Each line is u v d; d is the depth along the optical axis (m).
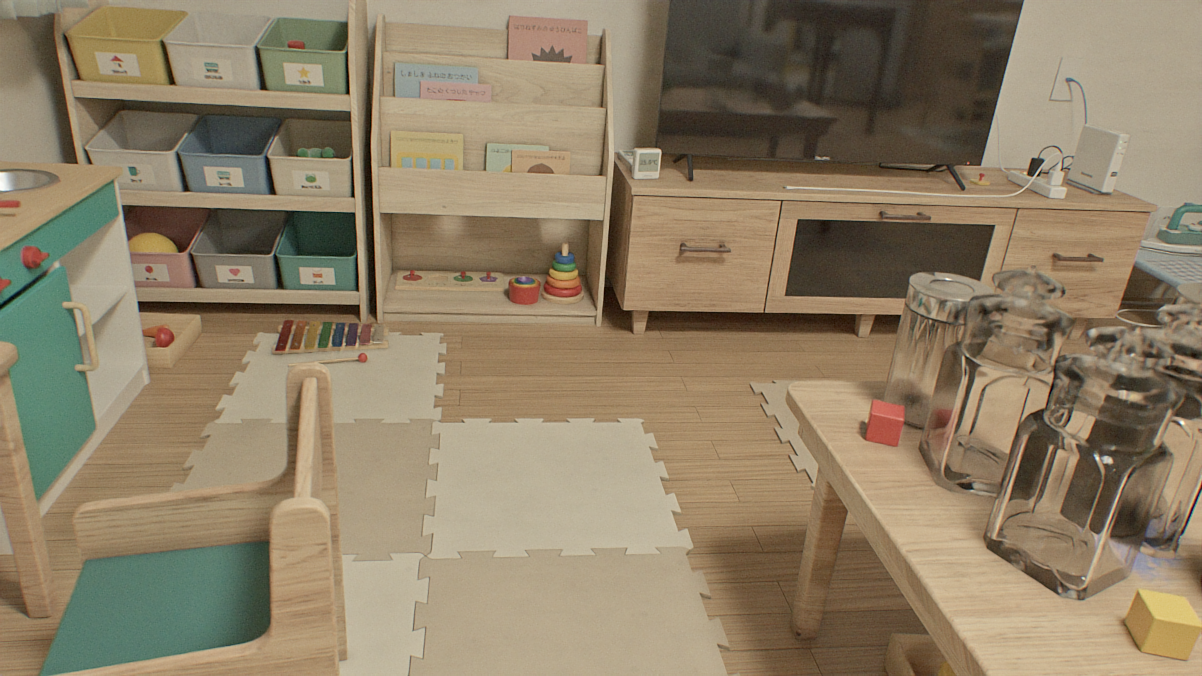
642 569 1.445
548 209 2.238
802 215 2.207
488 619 1.314
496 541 1.486
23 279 1.395
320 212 2.409
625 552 1.485
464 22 2.318
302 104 2.062
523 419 1.874
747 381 2.137
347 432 1.777
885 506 0.964
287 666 0.849
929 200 2.225
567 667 1.238
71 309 1.523
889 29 2.189
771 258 2.246
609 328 2.379
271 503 1.089
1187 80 2.634
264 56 2.001
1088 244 2.341
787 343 2.368
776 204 2.186
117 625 0.959
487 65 2.250
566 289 2.400
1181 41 2.581
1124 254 2.367
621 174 2.264
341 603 1.179
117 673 0.805
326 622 0.839
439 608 1.329
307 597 0.822
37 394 1.412
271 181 2.202
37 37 2.014
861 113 2.270
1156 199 2.788
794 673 1.268
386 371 2.037
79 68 1.977
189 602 0.998
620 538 1.517
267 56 2.002
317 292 2.254
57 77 2.110
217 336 2.165
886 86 2.249
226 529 1.088
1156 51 2.584
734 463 1.784
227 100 2.037
